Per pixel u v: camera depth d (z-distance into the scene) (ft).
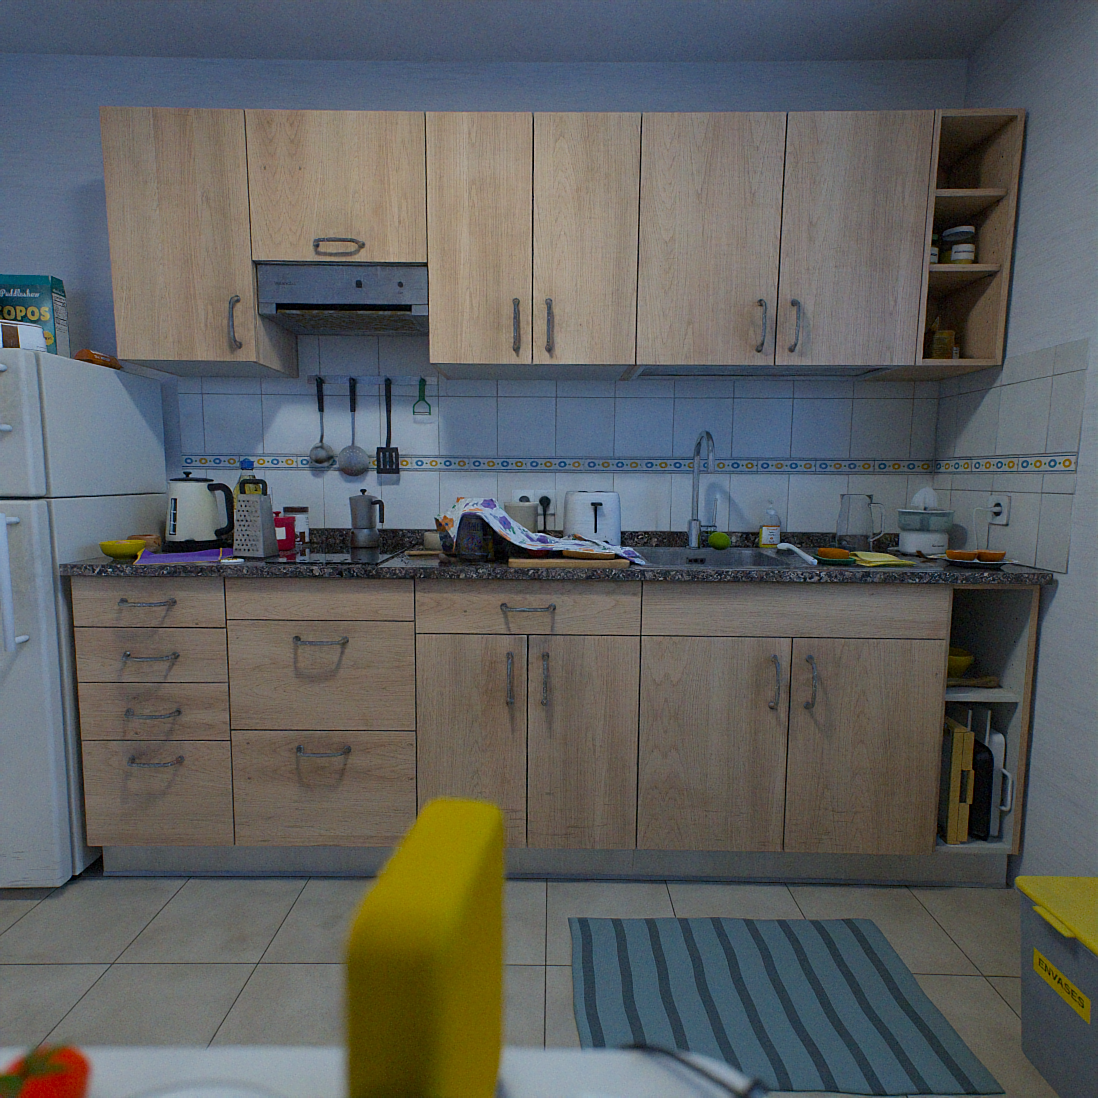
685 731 5.929
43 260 7.385
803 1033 4.588
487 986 1.266
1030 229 6.109
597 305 6.332
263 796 6.030
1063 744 5.653
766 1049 4.457
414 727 5.948
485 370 6.798
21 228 7.351
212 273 6.334
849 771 5.955
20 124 7.237
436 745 5.964
